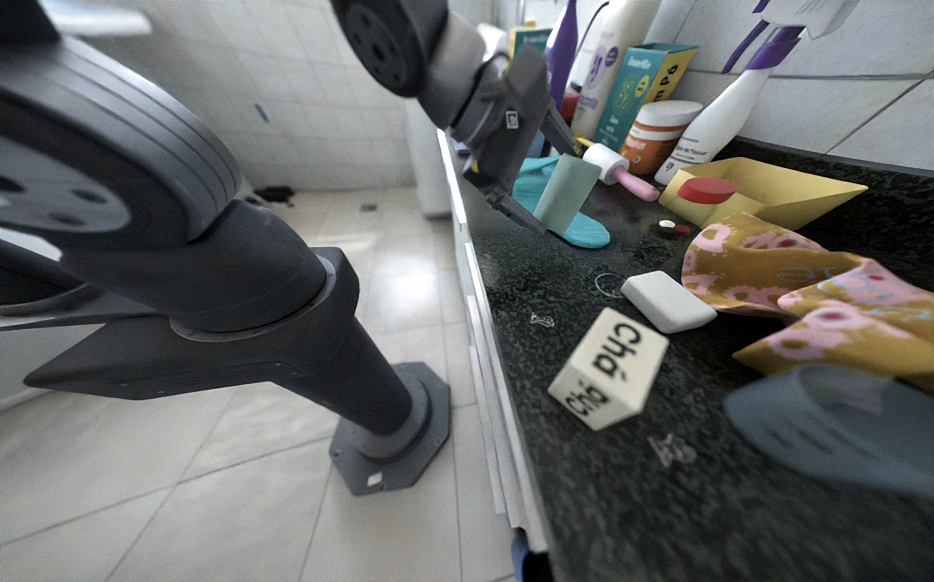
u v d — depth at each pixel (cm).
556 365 25.7
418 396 92.9
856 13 40.9
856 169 38.7
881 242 37.7
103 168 19.9
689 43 57.6
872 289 24.6
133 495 91.4
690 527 18.6
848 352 20.6
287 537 81.8
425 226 196.3
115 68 23.1
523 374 25.0
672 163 51.3
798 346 22.4
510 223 44.2
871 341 20.1
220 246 26.3
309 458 93.3
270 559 79.7
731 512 19.3
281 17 164.4
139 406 108.1
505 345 27.2
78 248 24.2
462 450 93.5
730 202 38.5
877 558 19.0
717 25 53.4
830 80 42.0
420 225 197.2
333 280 37.5
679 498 19.4
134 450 99.0
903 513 20.5
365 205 216.1
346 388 51.3
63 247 24.1
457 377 112.0
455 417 100.8
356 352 48.8
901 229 36.7
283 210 206.2
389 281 153.7
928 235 35.6
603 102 67.8
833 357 21.2
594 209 47.5
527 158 61.5
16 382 109.7
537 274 35.1
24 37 20.4
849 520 19.9
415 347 122.2
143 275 25.0
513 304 31.3
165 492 90.9
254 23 165.6
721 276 32.3
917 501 21.0
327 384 46.8
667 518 18.7
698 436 22.0
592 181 28.4
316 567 77.9
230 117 192.3
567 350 26.9
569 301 31.7
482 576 75.8
